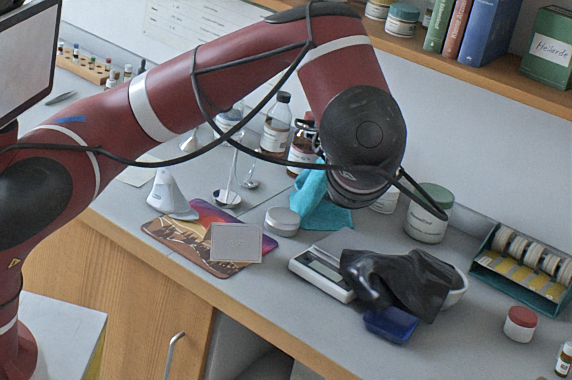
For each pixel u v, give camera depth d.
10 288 1.248
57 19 1.261
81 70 2.374
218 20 2.243
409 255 1.590
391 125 1.084
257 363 1.836
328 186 1.395
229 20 2.220
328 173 1.288
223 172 1.989
